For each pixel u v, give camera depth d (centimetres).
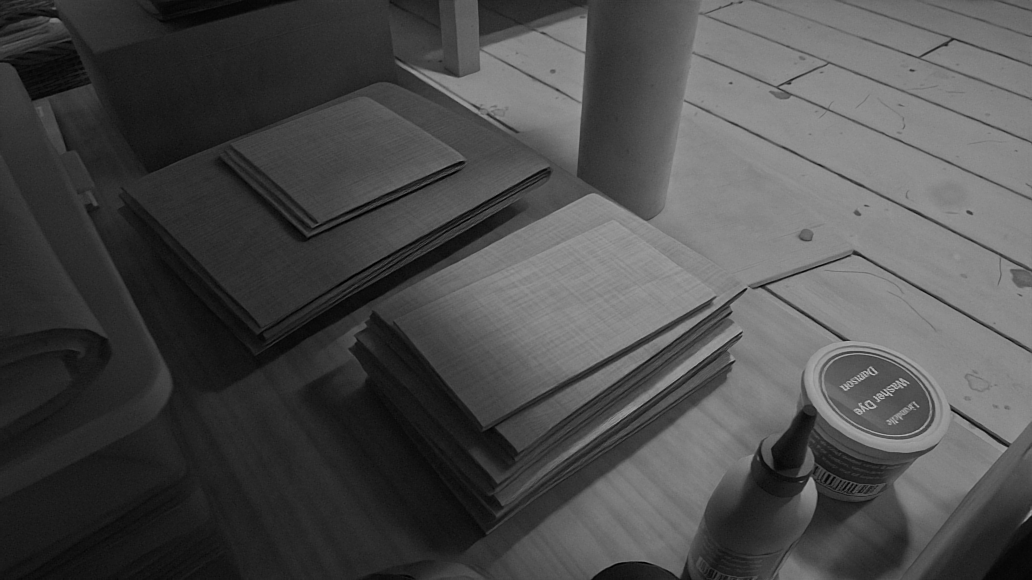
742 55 148.1
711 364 49.8
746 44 152.7
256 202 57.3
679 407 48.4
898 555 40.0
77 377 23.3
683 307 45.2
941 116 127.9
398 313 46.0
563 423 40.2
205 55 68.5
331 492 43.4
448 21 133.0
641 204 97.7
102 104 81.6
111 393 24.3
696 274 48.7
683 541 40.9
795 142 120.1
